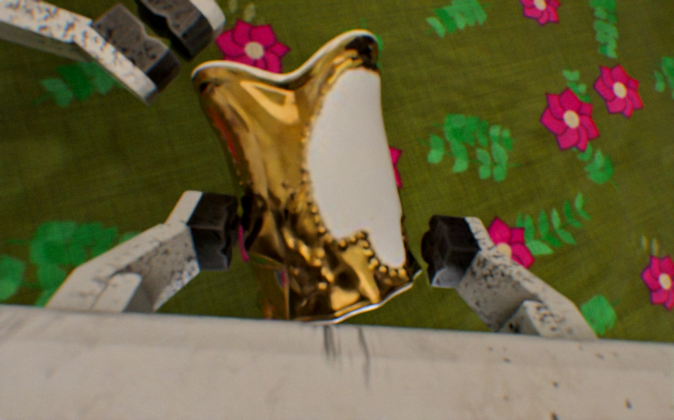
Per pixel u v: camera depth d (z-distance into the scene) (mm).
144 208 186
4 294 163
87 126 187
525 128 265
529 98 272
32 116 181
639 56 316
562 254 251
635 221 275
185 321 53
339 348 52
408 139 237
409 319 212
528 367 53
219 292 188
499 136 257
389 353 52
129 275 66
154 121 196
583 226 261
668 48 330
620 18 320
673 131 308
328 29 237
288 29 230
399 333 56
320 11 239
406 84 245
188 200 89
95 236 178
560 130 274
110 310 59
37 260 169
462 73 260
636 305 259
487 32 274
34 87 184
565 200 261
